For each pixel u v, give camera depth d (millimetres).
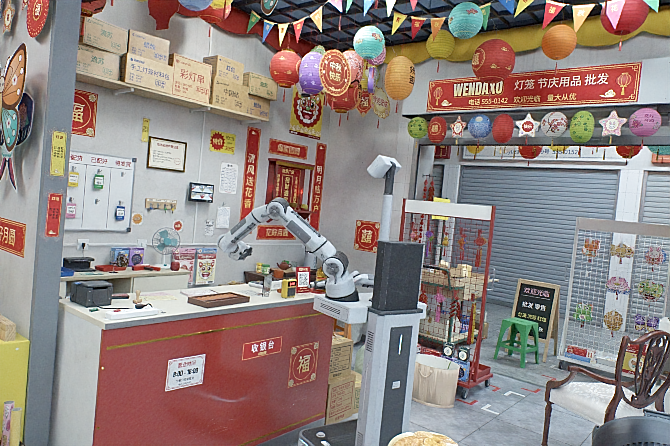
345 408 3574
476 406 4062
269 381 2938
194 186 4640
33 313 2289
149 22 4237
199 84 4345
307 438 2681
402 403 2503
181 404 2484
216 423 2665
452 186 9531
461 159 9432
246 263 5313
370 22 4974
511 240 8877
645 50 4015
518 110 4626
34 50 2384
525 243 8731
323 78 3955
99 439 2178
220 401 2672
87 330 2234
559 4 3585
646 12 3469
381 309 2409
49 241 2308
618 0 3346
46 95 2273
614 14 3358
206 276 4853
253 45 5100
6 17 2566
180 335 2437
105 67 3731
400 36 5491
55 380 2428
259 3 4716
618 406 2990
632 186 7641
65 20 2267
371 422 2411
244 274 5307
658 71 3697
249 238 5310
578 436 3672
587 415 3055
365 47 3742
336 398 3478
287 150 5604
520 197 8801
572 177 8271
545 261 8499
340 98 4652
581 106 4023
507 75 4126
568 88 4089
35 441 2347
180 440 2501
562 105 4115
